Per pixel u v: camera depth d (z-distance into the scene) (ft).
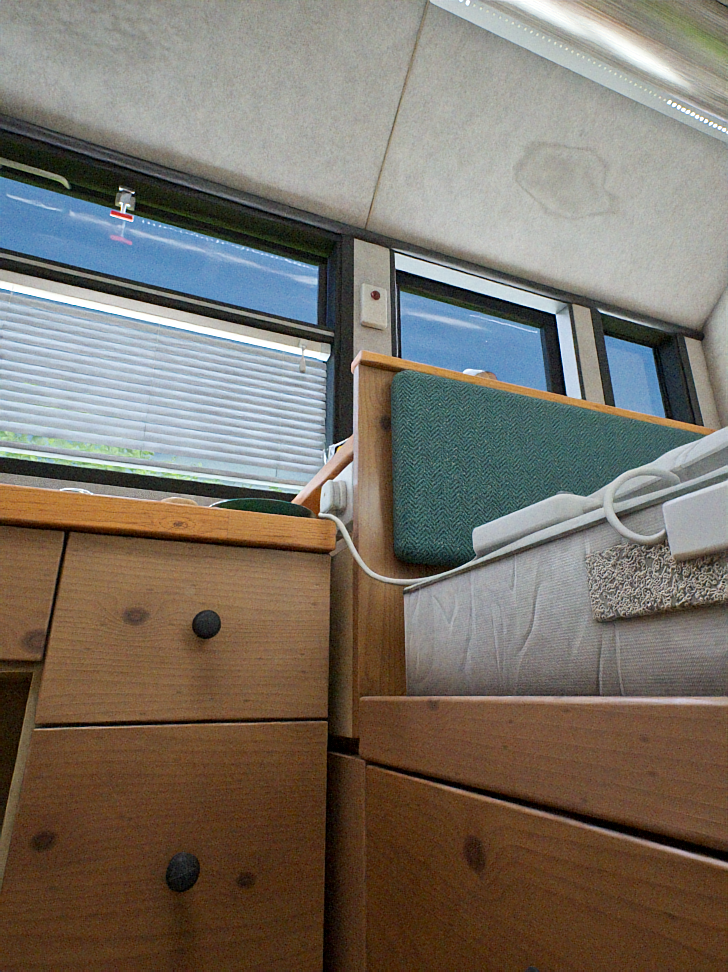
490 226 5.165
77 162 4.112
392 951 1.709
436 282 5.349
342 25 4.168
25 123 3.973
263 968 1.903
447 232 5.100
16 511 2.010
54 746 1.877
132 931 1.806
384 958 1.748
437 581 1.907
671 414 6.019
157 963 1.805
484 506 2.512
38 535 2.053
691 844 0.971
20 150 4.027
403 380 2.583
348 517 2.543
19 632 1.940
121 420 3.727
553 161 5.009
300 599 2.338
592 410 2.999
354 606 2.339
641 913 0.968
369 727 2.055
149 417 3.792
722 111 4.874
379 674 2.249
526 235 5.289
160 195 4.369
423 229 5.036
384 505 2.500
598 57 4.499
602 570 1.226
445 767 1.567
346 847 2.109
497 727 1.379
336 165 4.615
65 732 1.900
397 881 1.732
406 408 2.533
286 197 4.646
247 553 2.315
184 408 3.893
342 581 2.509
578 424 2.898
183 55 4.041
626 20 4.198
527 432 2.749
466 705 1.511
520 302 5.625
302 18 4.094
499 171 4.942
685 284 5.967
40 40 3.832
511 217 5.170
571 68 4.664
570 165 5.062
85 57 3.926
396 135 4.610
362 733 2.105
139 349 3.929
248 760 2.078
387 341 4.639
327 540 2.415
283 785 2.096
